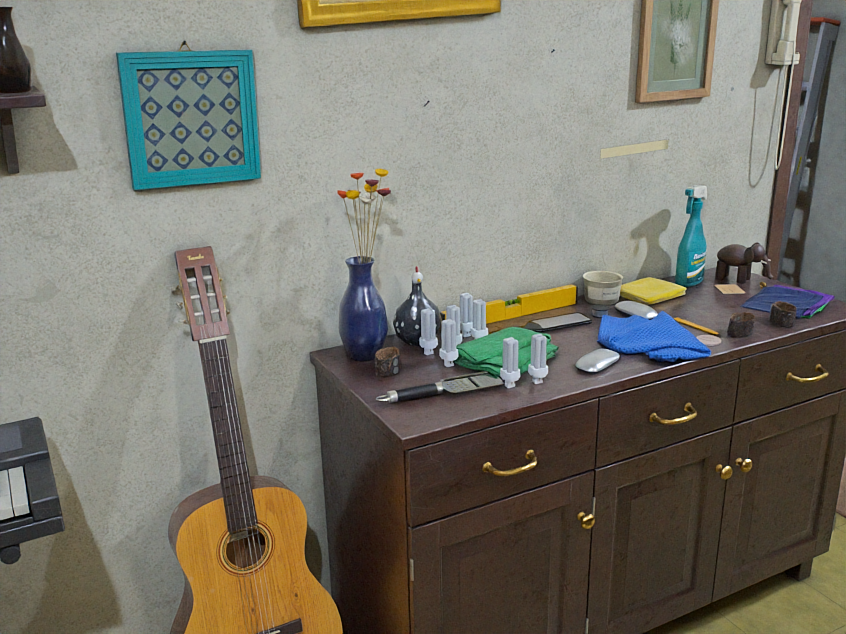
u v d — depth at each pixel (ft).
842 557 8.038
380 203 5.719
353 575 6.411
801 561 7.427
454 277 6.688
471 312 6.390
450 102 6.207
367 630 6.349
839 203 14.169
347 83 5.795
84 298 5.404
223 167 5.512
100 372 5.596
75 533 5.851
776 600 7.484
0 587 5.717
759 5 7.325
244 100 5.444
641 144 7.171
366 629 6.366
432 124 6.193
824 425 6.995
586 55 6.642
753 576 7.145
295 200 5.873
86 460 5.731
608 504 6.007
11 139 4.654
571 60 6.591
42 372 5.420
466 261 6.696
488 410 5.293
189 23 5.204
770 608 7.388
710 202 7.764
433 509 5.255
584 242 7.205
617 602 6.414
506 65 6.334
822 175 14.360
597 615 6.324
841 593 7.554
